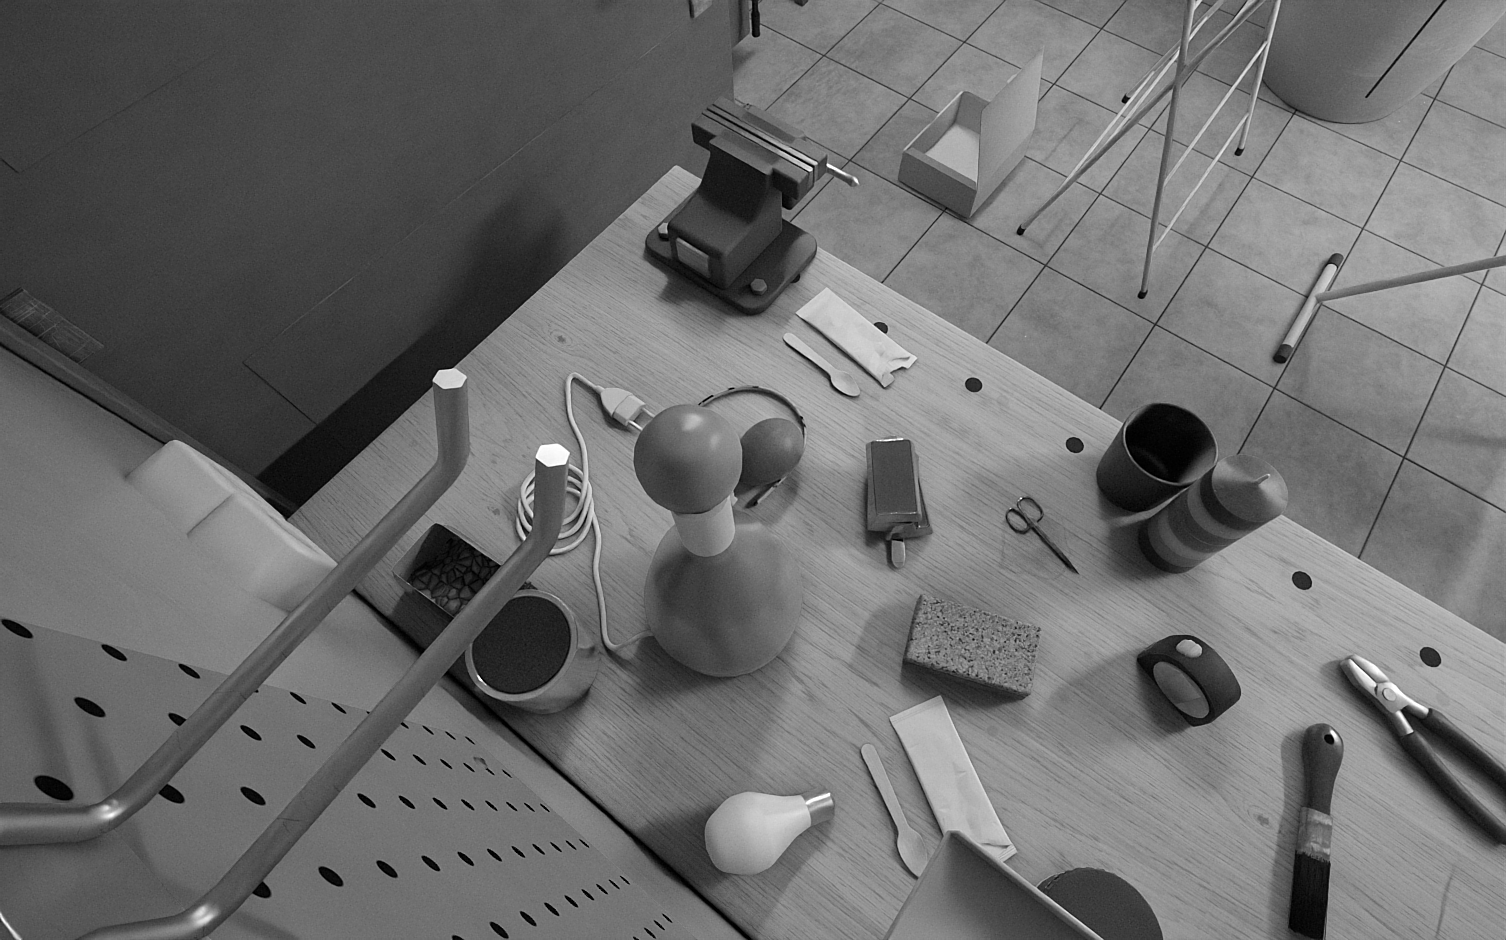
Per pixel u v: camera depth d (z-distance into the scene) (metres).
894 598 0.735
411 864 0.197
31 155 0.564
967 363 0.848
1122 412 1.797
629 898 0.335
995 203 2.069
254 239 0.734
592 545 0.757
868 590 0.739
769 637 0.637
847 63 2.301
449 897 0.196
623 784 0.665
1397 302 1.934
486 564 0.724
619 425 0.814
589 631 0.697
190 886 0.125
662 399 0.827
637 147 1.096
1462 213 2.059
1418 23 1.882
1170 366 1.852
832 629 0.723
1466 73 2.291
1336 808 0.659
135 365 0.714
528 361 0.847
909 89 2.255
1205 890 0.632
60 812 0.107
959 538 0.761
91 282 0.645
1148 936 0.566
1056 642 0.718
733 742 0.680
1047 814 0.656
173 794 0.145
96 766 0.135
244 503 0.464
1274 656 0.713
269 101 0.673
